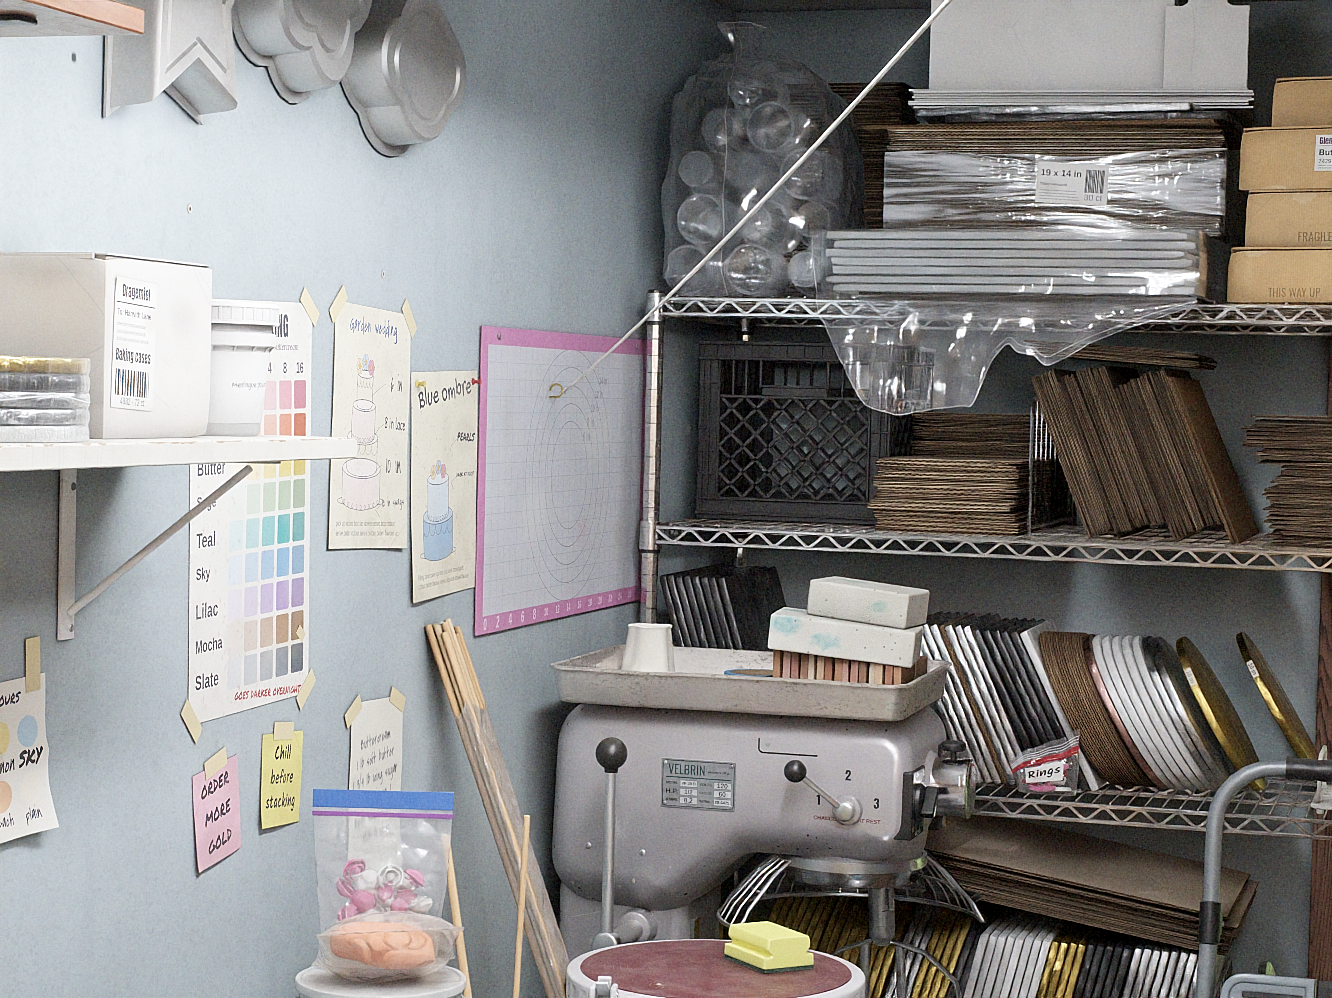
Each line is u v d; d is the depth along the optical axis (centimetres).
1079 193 371.6
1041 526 387.3
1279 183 365.8
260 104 272.3
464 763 334.3
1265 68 416.5
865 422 399.3
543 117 353.9
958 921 389.1
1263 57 416.5
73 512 237.9
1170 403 373.0
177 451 208.1
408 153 310.1
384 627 308.2
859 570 438.8
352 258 295.8
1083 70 378.2
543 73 353.3
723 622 391.1
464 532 331.1
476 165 331.1
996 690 384.7
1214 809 364.7
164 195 253.2
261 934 279.4
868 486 399.5
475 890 339.6
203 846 265.1
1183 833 424.0
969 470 379.2
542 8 352.1
